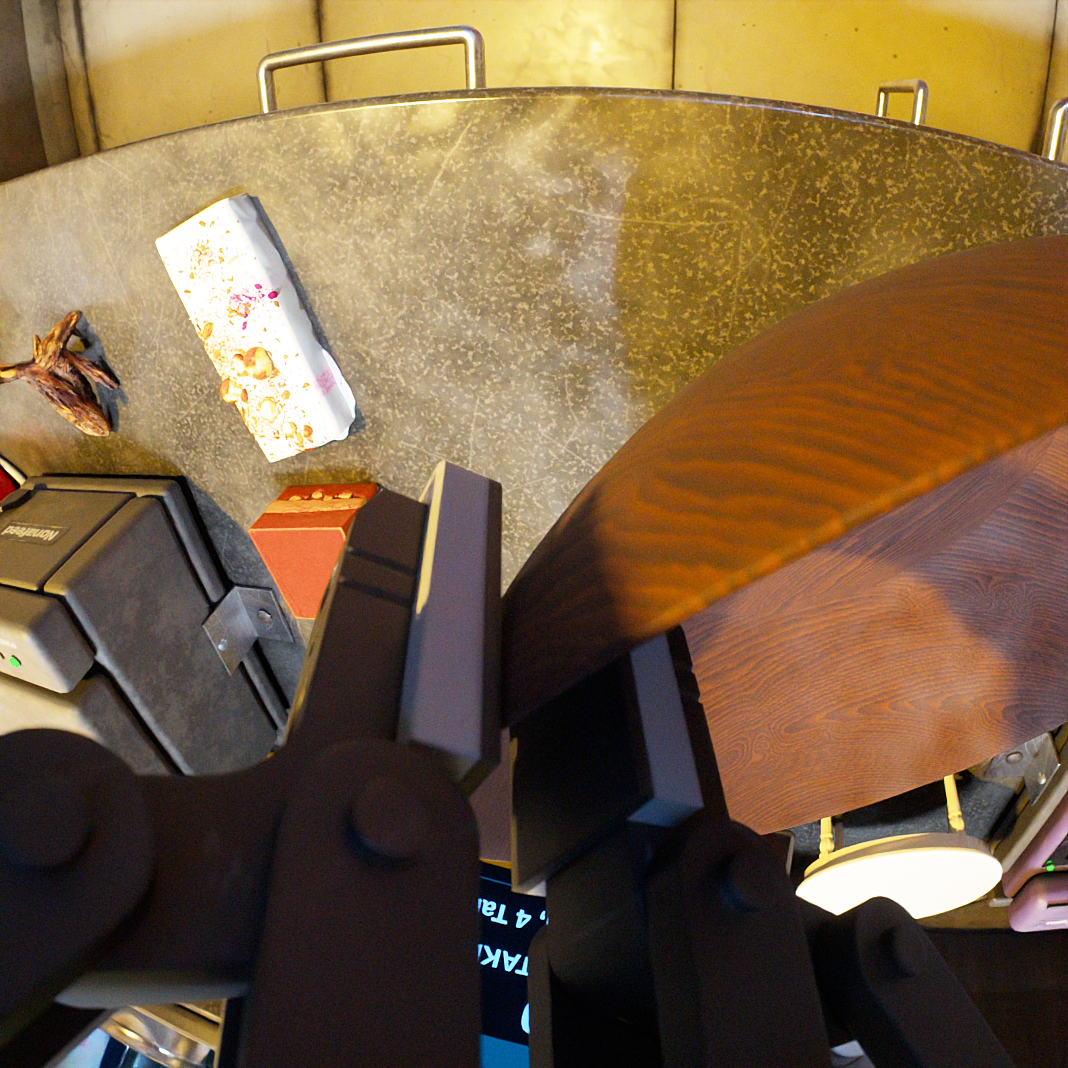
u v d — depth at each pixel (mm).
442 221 205
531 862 60
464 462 266
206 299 224
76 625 248
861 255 180
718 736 165
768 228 183
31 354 282
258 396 246
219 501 314
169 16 881
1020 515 134
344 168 199
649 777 51
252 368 233
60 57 934
